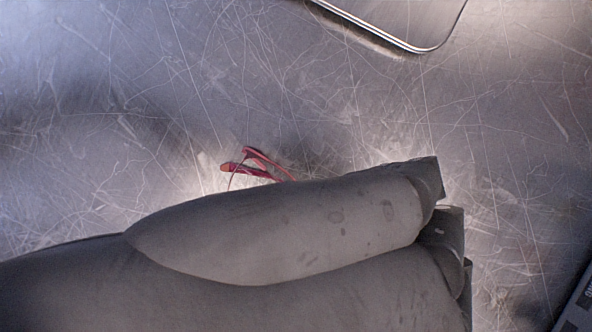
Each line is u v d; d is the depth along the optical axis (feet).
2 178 0.900
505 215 0.931
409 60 0.894
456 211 0.444
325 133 0.905
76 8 0.869
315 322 0.227
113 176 0.905
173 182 0.909
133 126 0.895
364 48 0.889
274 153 0.907
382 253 0.276
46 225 0.912
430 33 0.831
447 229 0.379
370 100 0.900
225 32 0.880
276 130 0.902
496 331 0.957
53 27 0.872
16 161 0.897
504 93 0.904
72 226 0.914
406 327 0.257
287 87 0.894
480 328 0.956
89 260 0.200
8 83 0.881
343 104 0.900
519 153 0.918
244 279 0.222
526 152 0.918
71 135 0.894
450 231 0.378
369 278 0.257
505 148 0.916
